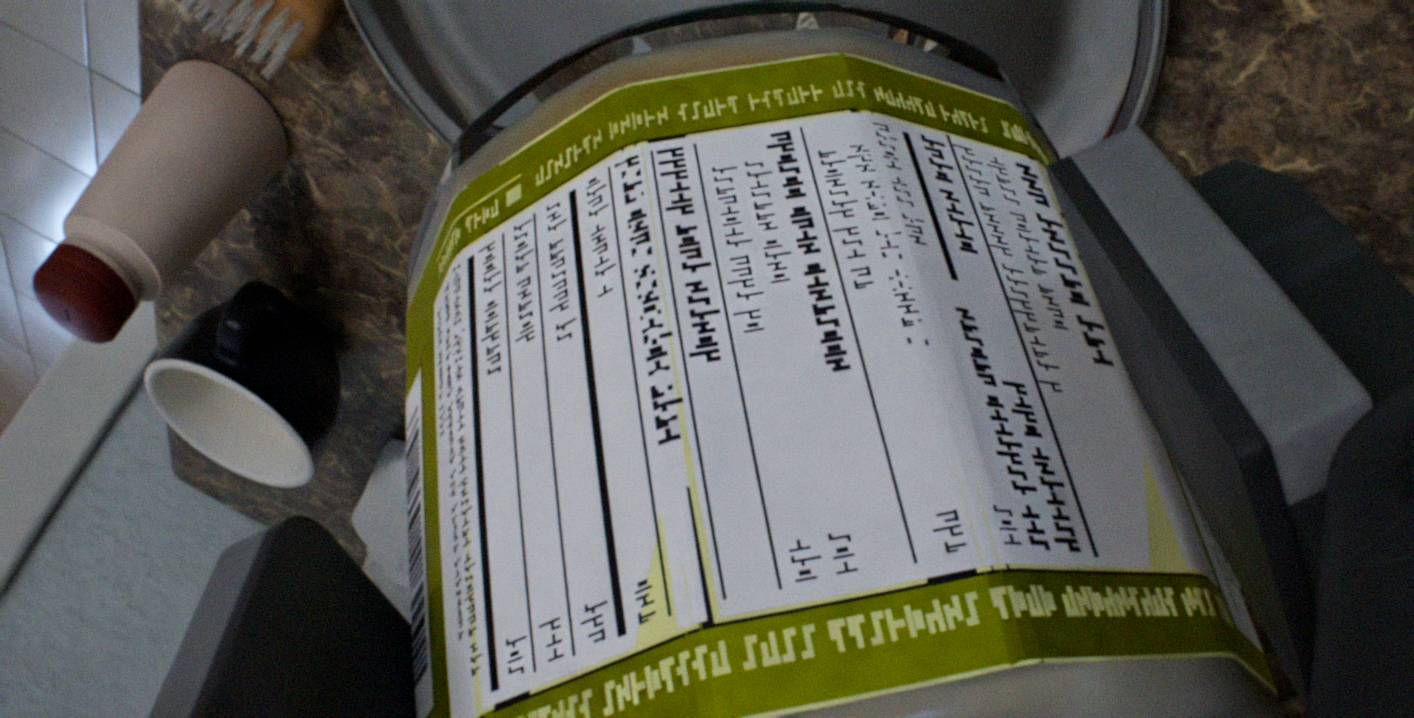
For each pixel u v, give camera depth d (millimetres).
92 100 1979
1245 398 54
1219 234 65
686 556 76
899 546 76
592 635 77
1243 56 323
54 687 656
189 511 754
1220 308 60
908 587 75
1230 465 54
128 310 397
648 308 87
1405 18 299
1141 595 80
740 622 73
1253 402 54
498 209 102
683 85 101
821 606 74
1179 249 66
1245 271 62
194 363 489
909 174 96
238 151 430
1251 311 59
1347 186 345
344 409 610
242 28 387
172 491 756
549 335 91
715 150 96
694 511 78
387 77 394
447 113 409
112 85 1928
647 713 72
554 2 371
